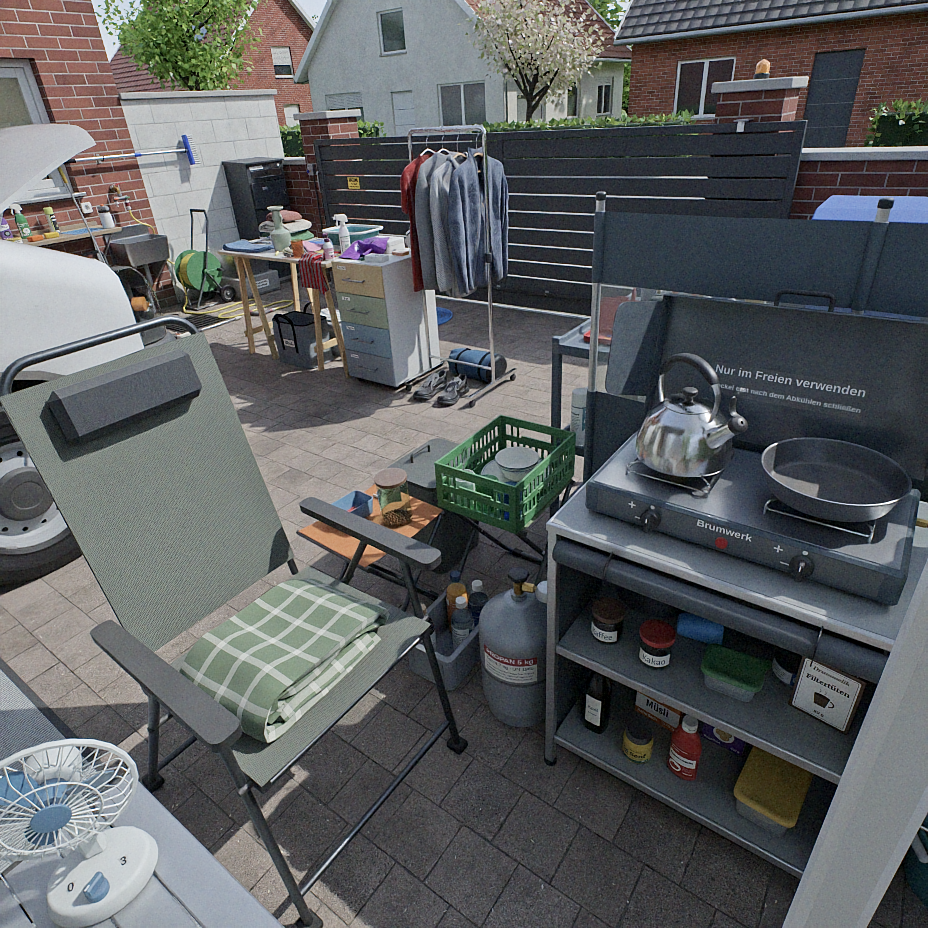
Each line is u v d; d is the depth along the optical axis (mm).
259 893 1442
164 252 5693
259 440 3487
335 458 3251
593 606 1444
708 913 1354
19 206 4895
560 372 2063
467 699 1880
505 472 2075
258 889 1450
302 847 1527
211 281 6061
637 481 1266
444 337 4865
